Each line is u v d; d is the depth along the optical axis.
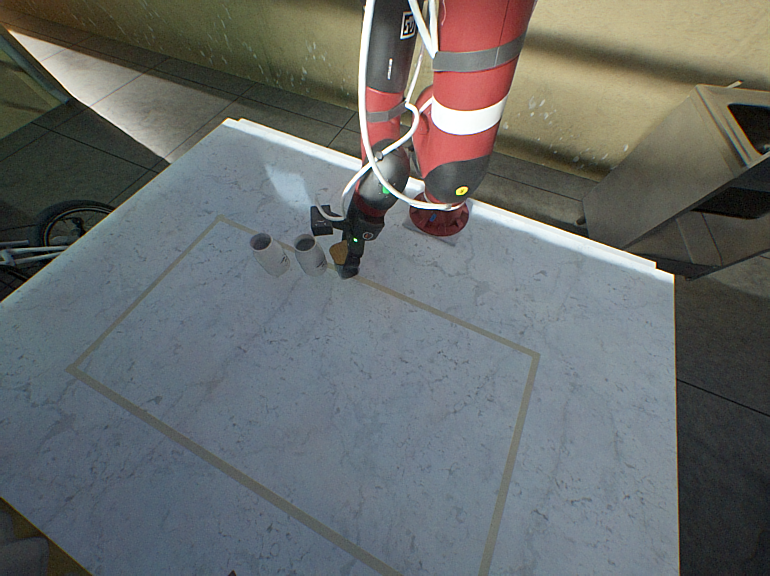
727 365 1.442
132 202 0.861
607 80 1.556
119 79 2.615
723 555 1.097
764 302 1.614
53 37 2.971
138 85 2.573
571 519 0.515
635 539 0.503
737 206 1.133
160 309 0.698
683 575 1.069
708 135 1.055
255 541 0.495
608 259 0.784
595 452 0.565
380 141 0.430
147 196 0.874
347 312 0.700
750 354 1.471
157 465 0.546
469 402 0.606
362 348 0.658
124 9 2.564
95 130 2.264
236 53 2.449
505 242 0.807
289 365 0.638
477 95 0.301
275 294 0.721
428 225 0.800
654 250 1.545
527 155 2.113
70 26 3.077
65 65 2.716
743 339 1.509
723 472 1.225
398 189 0.454
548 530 0.507
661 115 1.585
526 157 2.129
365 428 0.580
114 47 2.891
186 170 0.930
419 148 0.479
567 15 1.410
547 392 0.617
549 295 0.729
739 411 1.341
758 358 1.461
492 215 0.855
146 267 0.754
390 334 0.675
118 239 0.796
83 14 2.839
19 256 1.698
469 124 0.333
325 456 0.556
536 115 1.855
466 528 0.507
